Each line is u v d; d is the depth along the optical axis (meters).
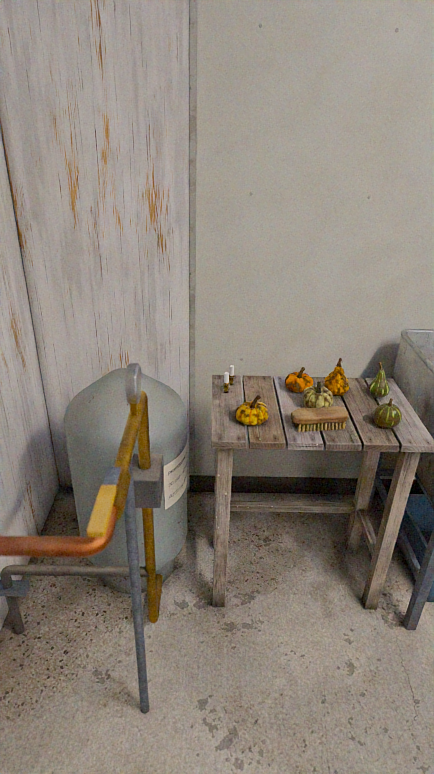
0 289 1.617
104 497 0.824
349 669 1.603
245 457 2.234
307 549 2.040
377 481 2.078
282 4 1.437
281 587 1.873
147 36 1.474
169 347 1.968
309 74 1.521
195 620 1.742
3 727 1.426
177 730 1.432
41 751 1.376
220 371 2.020
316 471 2.274
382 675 1.589
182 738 1.414
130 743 1.399
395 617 1.774
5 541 0.788
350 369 2.018
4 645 1.643
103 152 1.626
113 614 1.754
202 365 2.007
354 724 1.459
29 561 1.948
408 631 1.727
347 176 1.663
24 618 1.731
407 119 1.582
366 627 1.736
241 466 2.258
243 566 1.955
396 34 1.473
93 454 1.472
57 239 1.762
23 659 1.603
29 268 1.812
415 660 1.636
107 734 1.418
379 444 1.393
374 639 1.697
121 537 1.620
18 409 1.793
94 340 1.952
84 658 1.611
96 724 1.440
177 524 1.725
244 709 1.487
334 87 1.538
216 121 1.582
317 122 1.585
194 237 1.757
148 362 2.000
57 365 2.005
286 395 1.619
